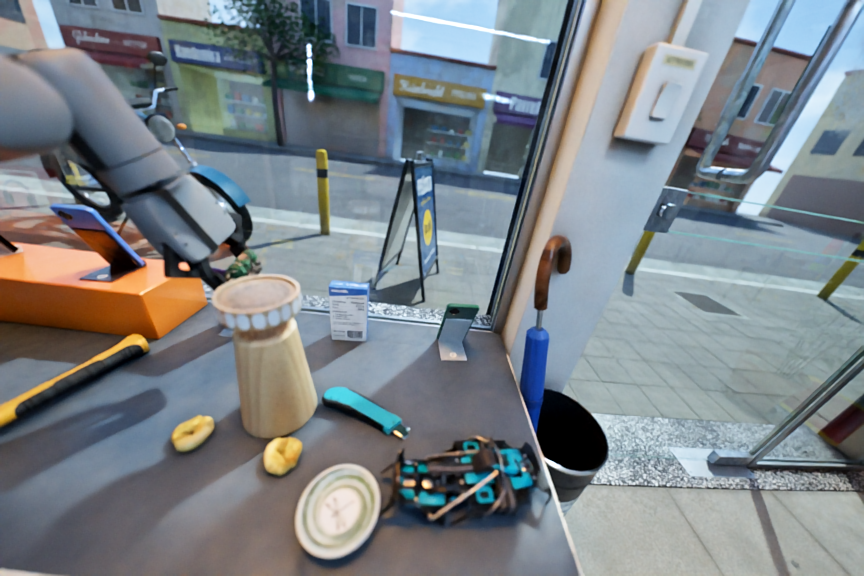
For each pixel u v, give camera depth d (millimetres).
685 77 382
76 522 284
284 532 308
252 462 368
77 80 254
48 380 421
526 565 313
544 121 607
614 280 566
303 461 380
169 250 355
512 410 509
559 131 512
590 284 570
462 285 2181
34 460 325
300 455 386
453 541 324
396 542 316
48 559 256
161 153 325
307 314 679
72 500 299
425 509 320
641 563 757
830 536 873
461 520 330
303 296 801
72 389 415
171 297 552
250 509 322
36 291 478
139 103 1641
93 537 276
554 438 720
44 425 363
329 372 528
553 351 653
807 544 845
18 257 527
